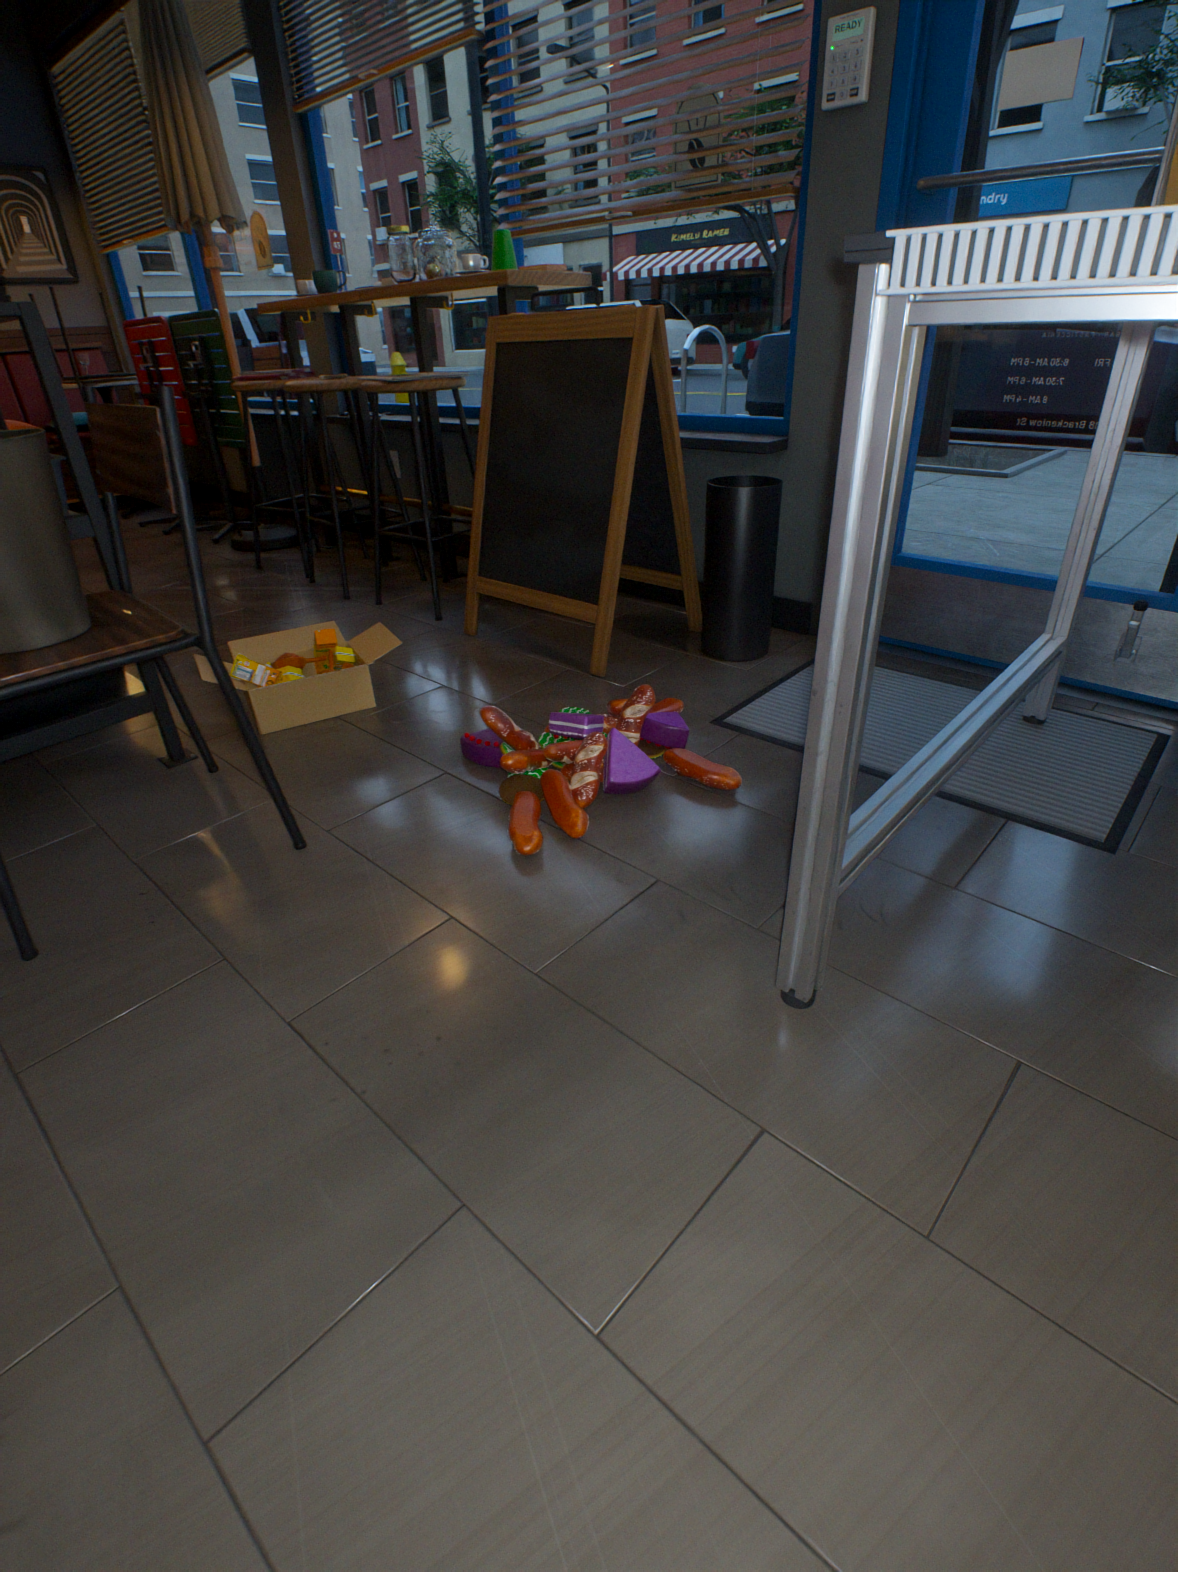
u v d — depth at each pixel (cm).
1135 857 134.9
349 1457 65.4
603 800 158.1
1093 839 139.5
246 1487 63.7
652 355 192.8
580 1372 70.5
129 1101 98.3
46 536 113.3
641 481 221.5
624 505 197.7
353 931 125.7
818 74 176.1
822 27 171.7
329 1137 93.0
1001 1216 81.5
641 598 276.5
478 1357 71.9
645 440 211.5
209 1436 66.9
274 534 367.8
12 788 171.8
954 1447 64.4
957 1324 72.7
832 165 182.0
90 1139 93.5
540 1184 86.9
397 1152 90.9
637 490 224.6
